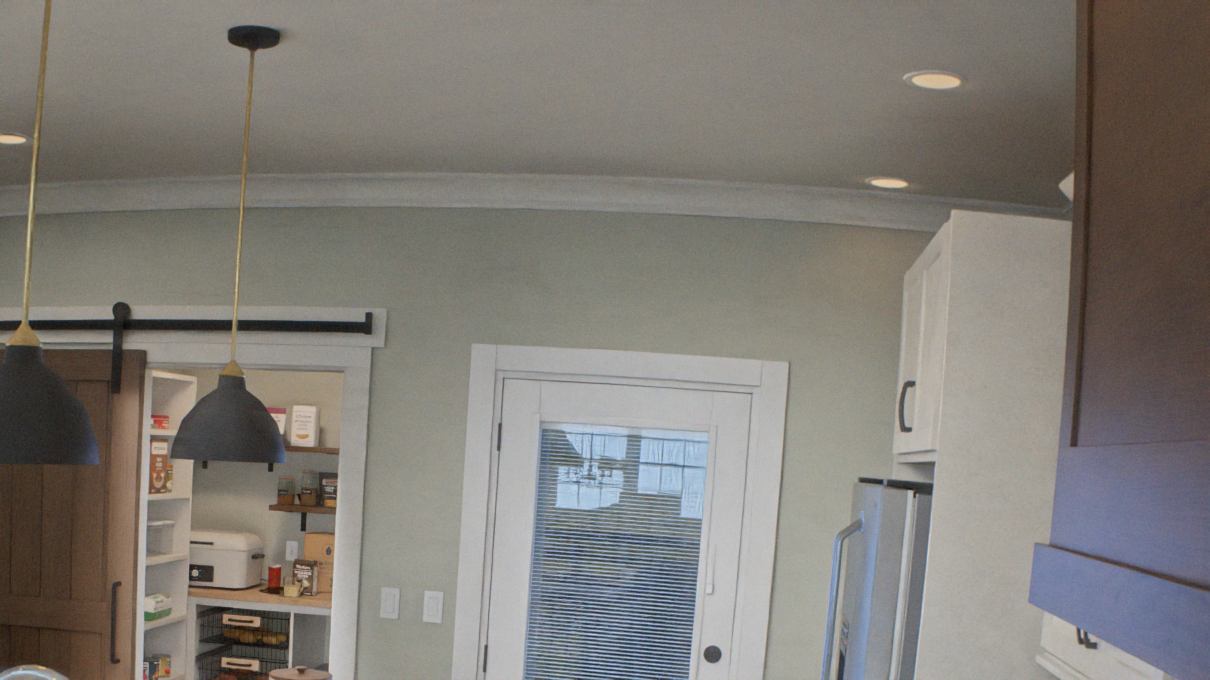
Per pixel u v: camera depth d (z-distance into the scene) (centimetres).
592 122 352.0
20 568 500.6
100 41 290.2
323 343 461.6
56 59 304.9
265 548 771.3
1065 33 231.0
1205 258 129.7
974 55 254.5
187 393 701.2
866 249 413.9
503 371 450.1
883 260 413.1
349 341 459.2
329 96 339.8
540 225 438.5
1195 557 129.2
